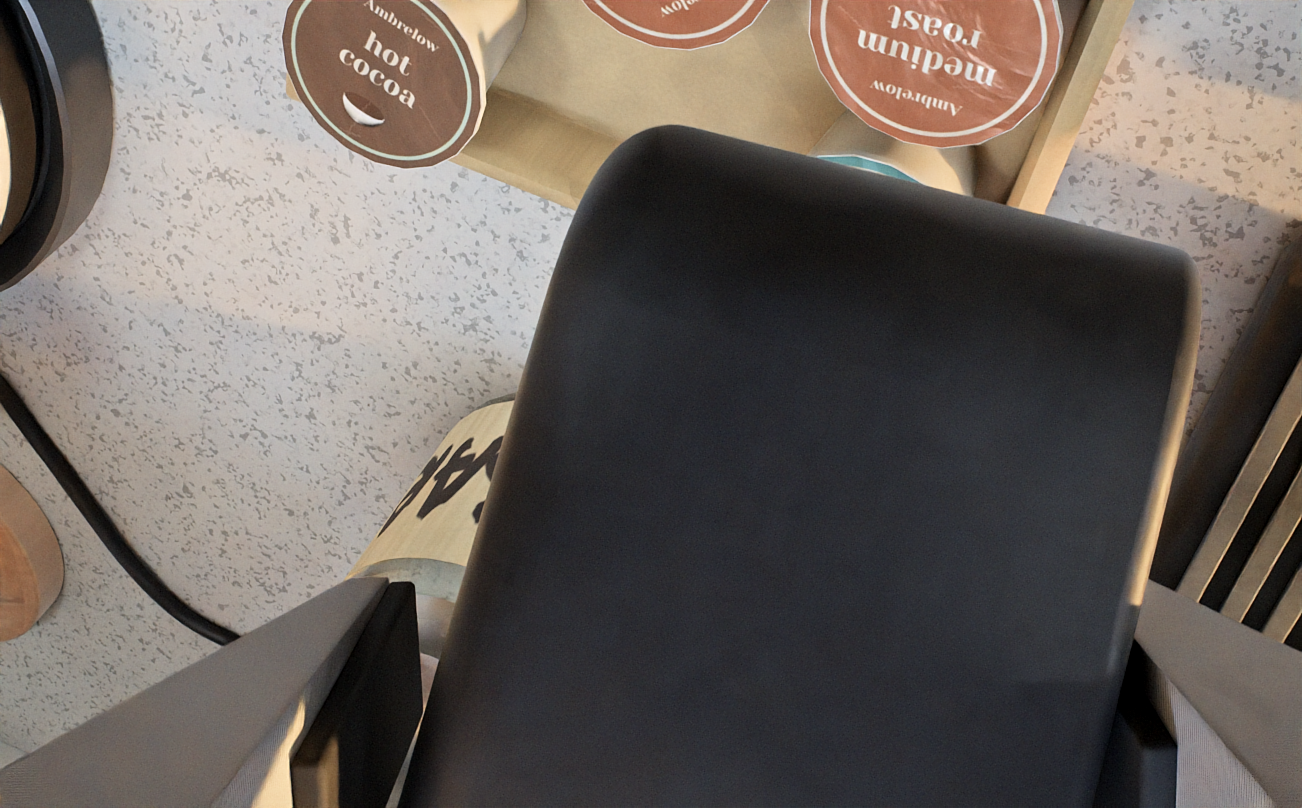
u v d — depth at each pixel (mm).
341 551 594
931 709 103
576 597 106
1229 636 109
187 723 99
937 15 348
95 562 648
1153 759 99
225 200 515
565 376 108
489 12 409
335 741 104
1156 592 120
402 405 541
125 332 566
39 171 508
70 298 565
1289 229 404
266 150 498
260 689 105
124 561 631
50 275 562
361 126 416
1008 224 113
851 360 107
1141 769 100
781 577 105
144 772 91
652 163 113
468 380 525
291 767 101
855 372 106
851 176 116
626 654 105
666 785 104
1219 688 99
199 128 502
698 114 435
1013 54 348
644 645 105
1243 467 408
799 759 103
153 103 503
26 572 639
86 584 659
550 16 433
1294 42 377
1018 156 411
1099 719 102
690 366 107
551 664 105
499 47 415
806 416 106
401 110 409
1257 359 394
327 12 400
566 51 437
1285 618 429
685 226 110
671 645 105
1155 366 106
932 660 104
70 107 486
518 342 509
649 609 105
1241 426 405
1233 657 105
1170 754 99
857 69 362
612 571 106
